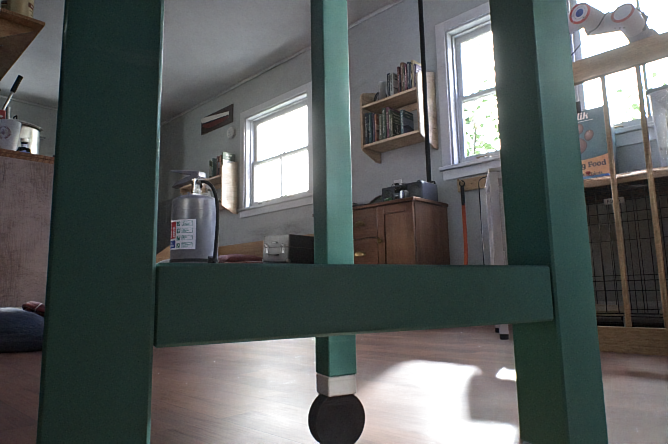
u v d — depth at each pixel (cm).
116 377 19.3
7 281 215.5
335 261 61.8
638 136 250.2
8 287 215.6
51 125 566.2
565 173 33.5
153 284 20.4
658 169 191.2
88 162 19.9
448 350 153.4
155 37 21.8
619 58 120.5
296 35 420.5
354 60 399.0
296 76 449.2
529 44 34.3
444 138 330.7
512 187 35.0
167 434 68.2
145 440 19.4
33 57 449.7
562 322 31.3
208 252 205.8
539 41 34.2
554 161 33.1
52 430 18.1
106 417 18.9
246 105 501.4
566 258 32.3
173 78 499.7
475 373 111.5
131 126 20.8
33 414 81.4
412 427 69.2
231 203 490.1
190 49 440.9
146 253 20.4
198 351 164.2
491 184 188.6
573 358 31.3
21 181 223.9
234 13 385.4
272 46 438.5
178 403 87.3
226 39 424.8
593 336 32.5
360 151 385.4
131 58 21.2
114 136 20.5
